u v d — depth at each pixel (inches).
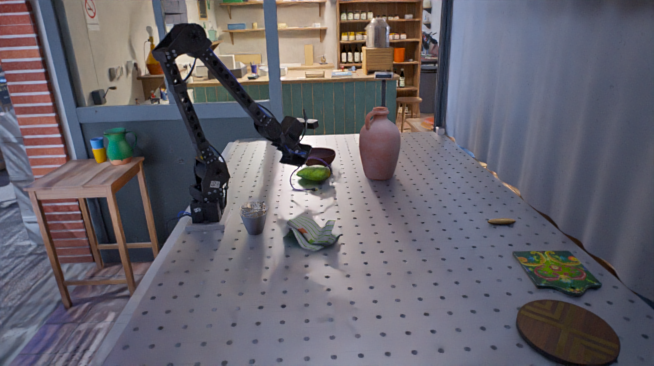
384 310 34.33
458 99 78.52
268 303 35.60
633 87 35.03
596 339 29.62
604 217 39.46
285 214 52.00
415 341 30.91
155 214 103.22
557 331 30.57
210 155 47.91
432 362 28.95
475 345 30.32
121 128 92.53
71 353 77.87
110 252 106.19
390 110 169.64
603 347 28.90
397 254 42.46
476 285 37.15
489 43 63.31
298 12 232.43
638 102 34.75
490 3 62.75
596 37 39.43
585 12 40.83
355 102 167.87
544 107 48.43
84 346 79.57
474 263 40.48
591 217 41.33
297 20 233.92
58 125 95.55
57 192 81.08
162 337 31.97
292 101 166.67
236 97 48.96
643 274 34.52
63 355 77.41
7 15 85.85
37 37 88.77
